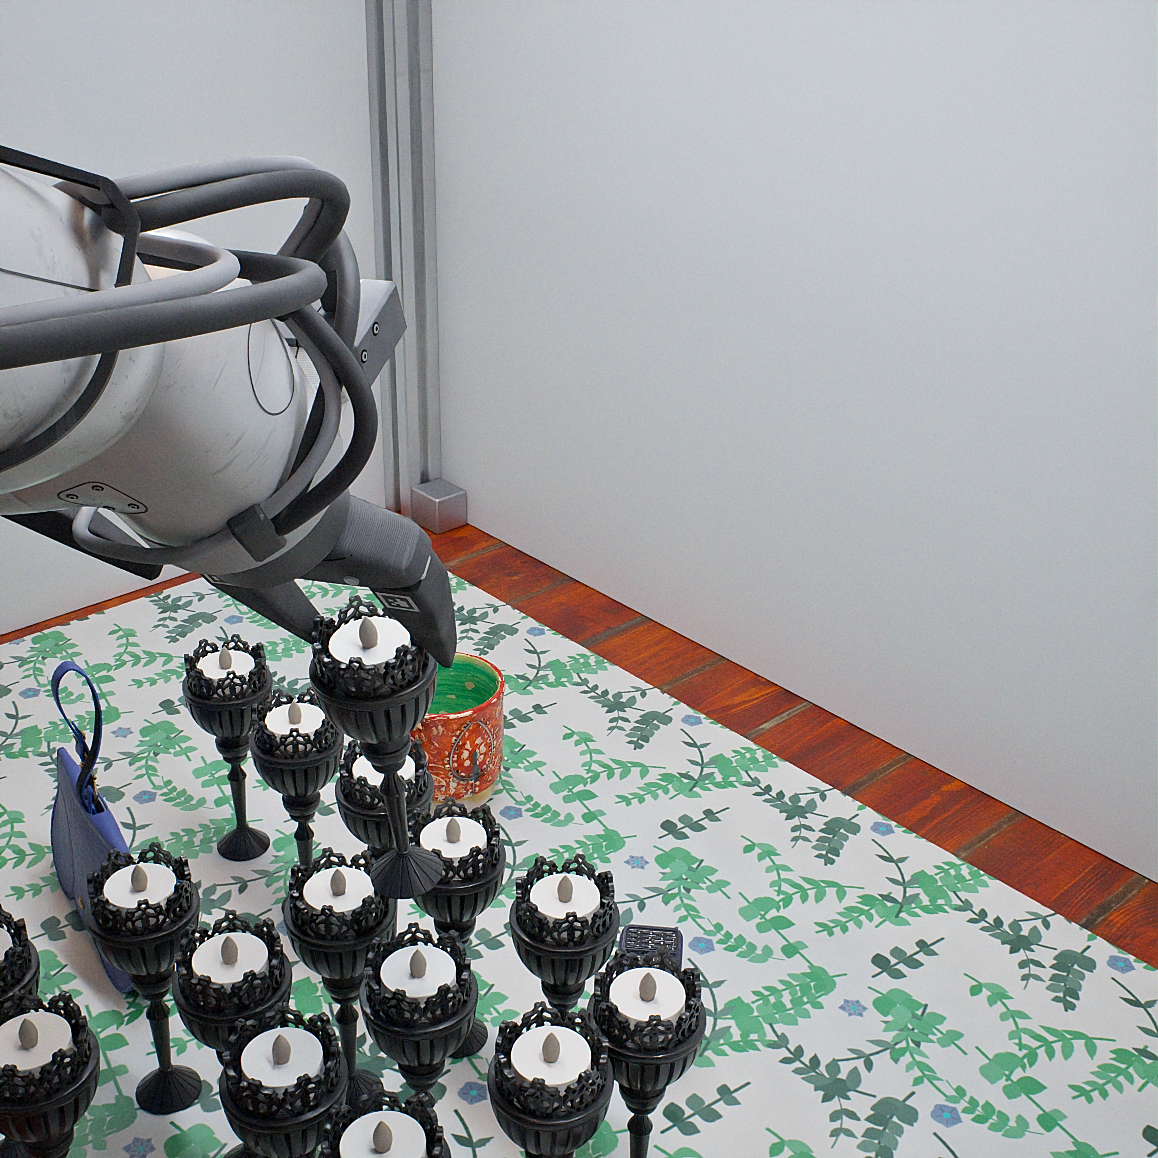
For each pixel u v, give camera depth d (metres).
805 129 1.014
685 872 0.986
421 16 1.253
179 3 1.150
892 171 0.973
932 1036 0.860
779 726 1.144
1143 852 0.988
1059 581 0.973
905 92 0.948
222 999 0.694
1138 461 0.907
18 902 0.945
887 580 1.080
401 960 0.706
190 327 0.287
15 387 0.334
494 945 0.920
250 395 0.452
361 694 0.635
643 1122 0.723
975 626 1.034
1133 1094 0.825
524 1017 0.670
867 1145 0.790
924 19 0.923
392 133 1.283
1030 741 1.029
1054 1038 0.861
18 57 1.084
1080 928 0.945
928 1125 0.803
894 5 0.935
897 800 1.063
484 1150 0.782
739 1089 0.822
